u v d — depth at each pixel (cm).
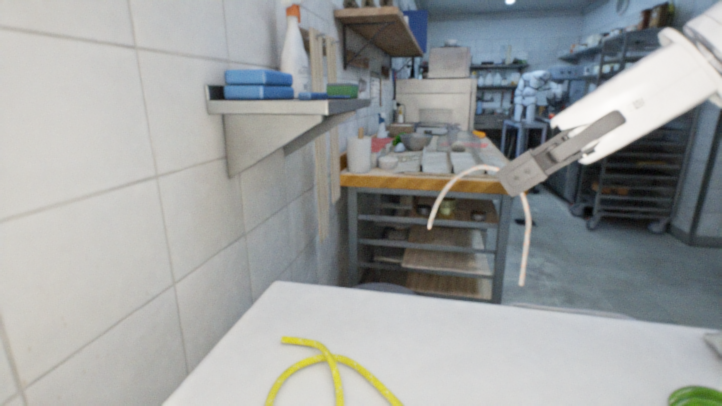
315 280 144.0
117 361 55.2
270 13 96.0
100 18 49.5
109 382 54.0
